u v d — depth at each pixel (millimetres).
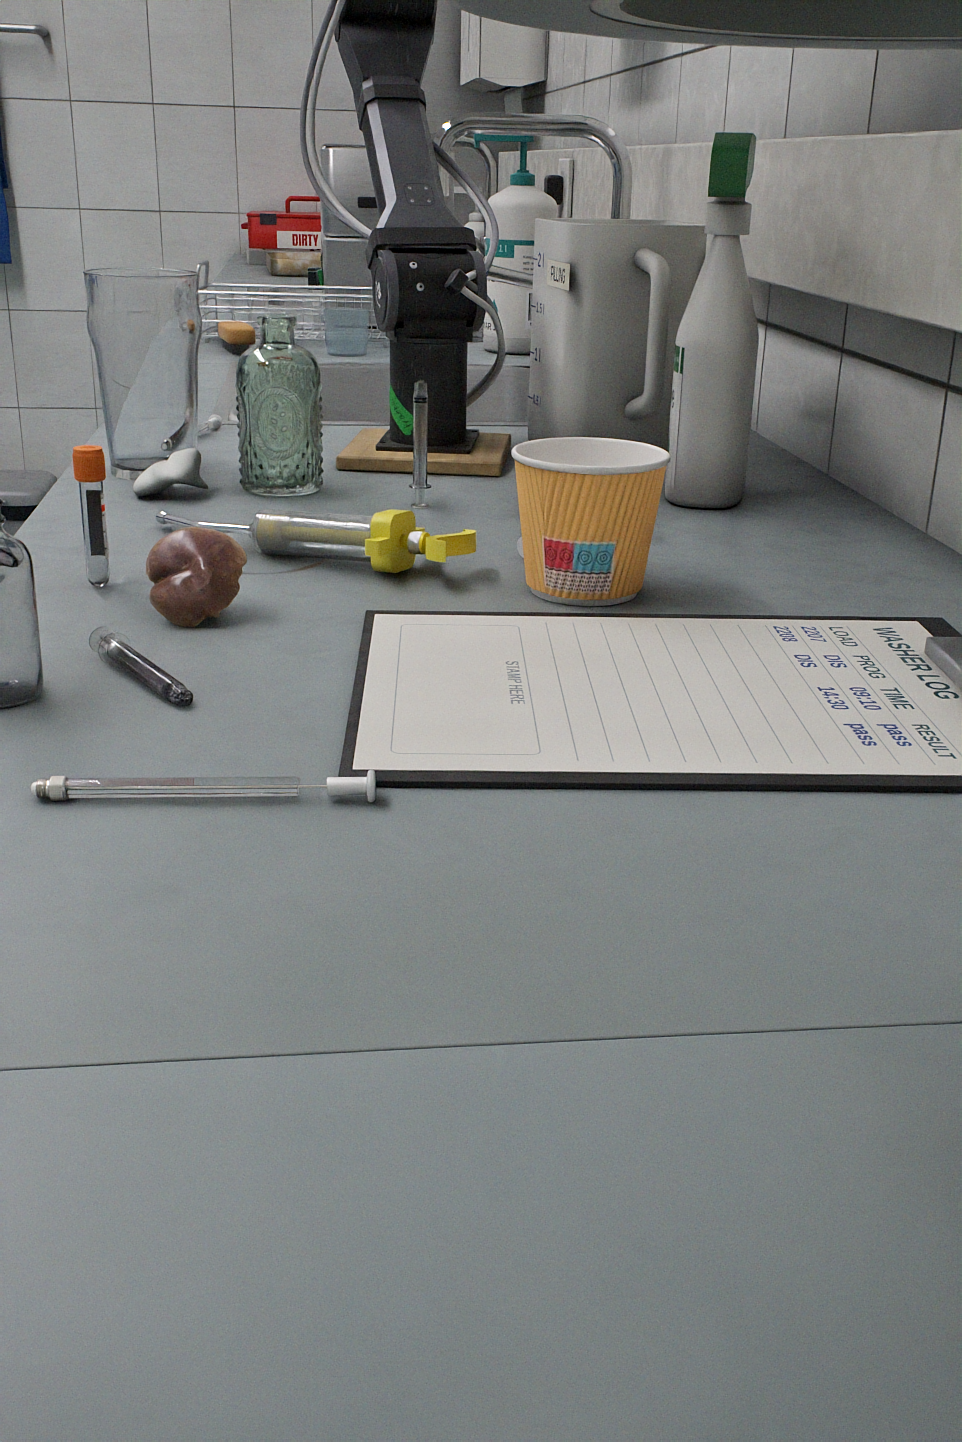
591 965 436
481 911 466
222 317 2199
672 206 1459
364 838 514
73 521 950
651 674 679
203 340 1915
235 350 1785
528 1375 288
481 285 1116
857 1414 282
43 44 3445
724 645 723
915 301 880
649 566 878
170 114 3533
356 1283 310
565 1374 289
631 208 1644
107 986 419
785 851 513
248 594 801
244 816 529
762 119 1310
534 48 2444
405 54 1198
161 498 1021
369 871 490
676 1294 310
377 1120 363
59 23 3433
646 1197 338
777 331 1278
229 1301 305
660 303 1084
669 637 733
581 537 772
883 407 1045
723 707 639
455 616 759
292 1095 372
